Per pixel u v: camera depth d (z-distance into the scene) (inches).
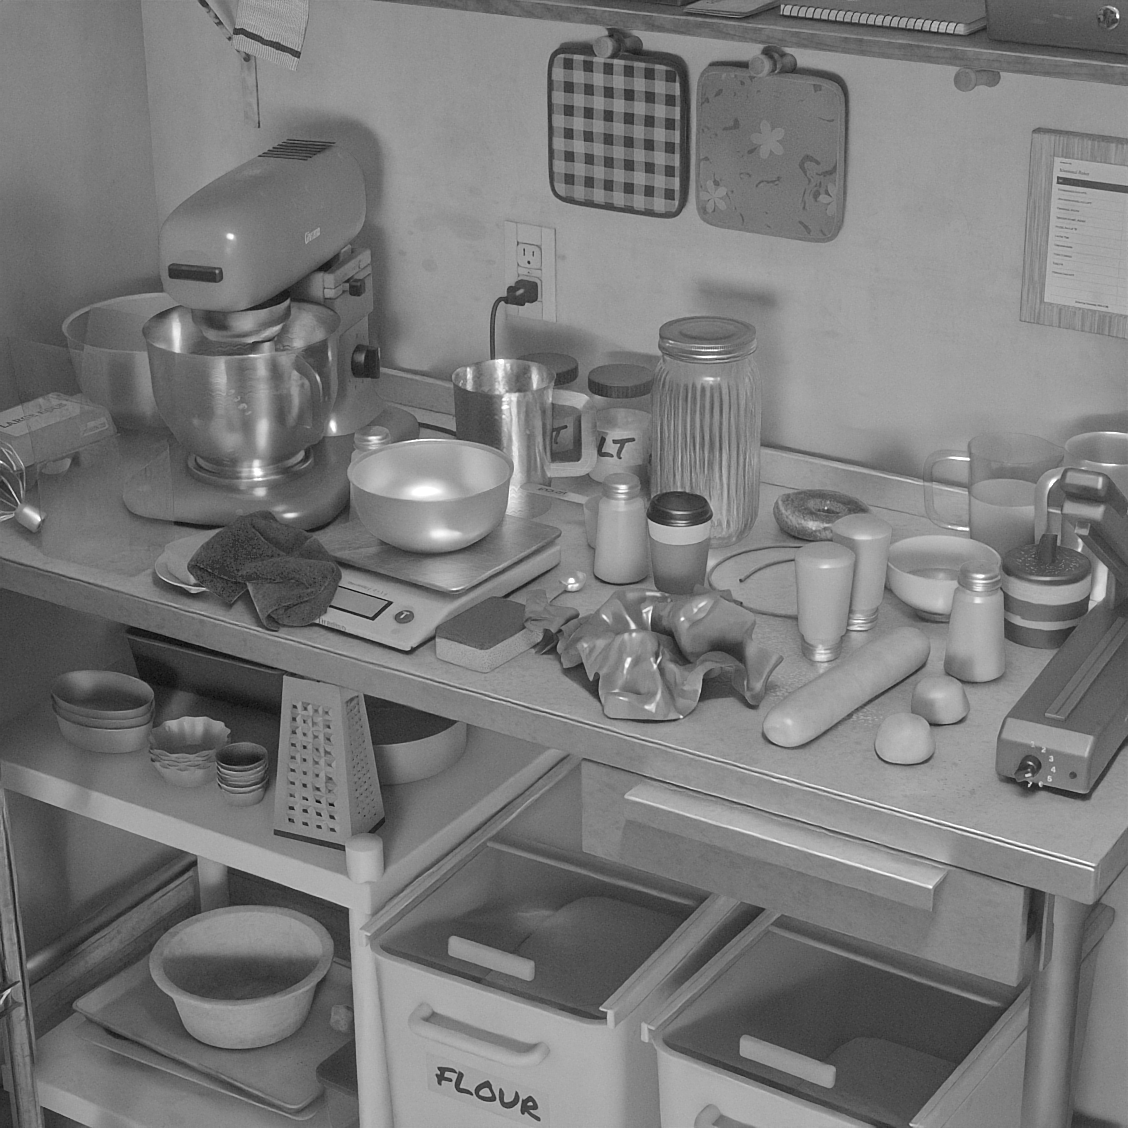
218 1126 114.28
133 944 133.36
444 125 111.67
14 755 111.18
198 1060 116.96
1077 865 77.35
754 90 100.27
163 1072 118.29
